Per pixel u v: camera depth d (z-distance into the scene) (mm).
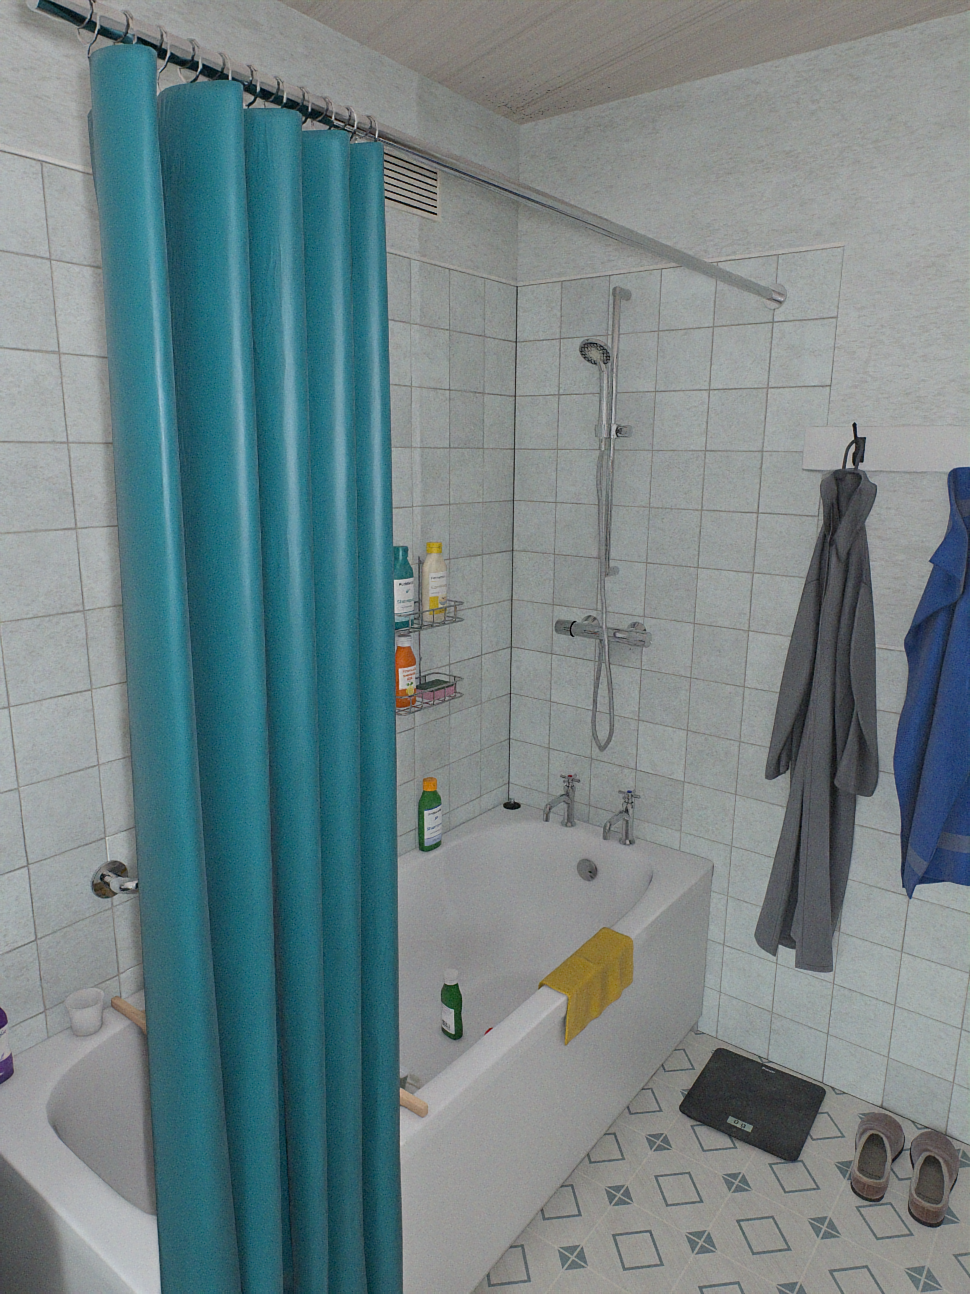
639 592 2444
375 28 1870
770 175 2047
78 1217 1290
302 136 905
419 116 2112
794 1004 2378
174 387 799
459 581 2494
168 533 812
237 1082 1026
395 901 1162
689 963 2408
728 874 2430
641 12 1789
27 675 1555
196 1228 1010
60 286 1503
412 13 1804
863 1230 1921
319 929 1050
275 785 1006
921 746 1970
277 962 1084
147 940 960
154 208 747
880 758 2127
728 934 2462
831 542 1948
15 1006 1626
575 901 2624
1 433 1462
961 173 1822
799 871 2110
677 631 2395
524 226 2461
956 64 1795
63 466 1552
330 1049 1146
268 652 972
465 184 2275
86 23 754
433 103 2142
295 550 936
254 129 850
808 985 2343
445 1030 2345
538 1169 1862
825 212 1990
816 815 2079
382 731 1092
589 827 2648
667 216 2211
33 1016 1660
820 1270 1826
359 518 1031
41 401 1506
